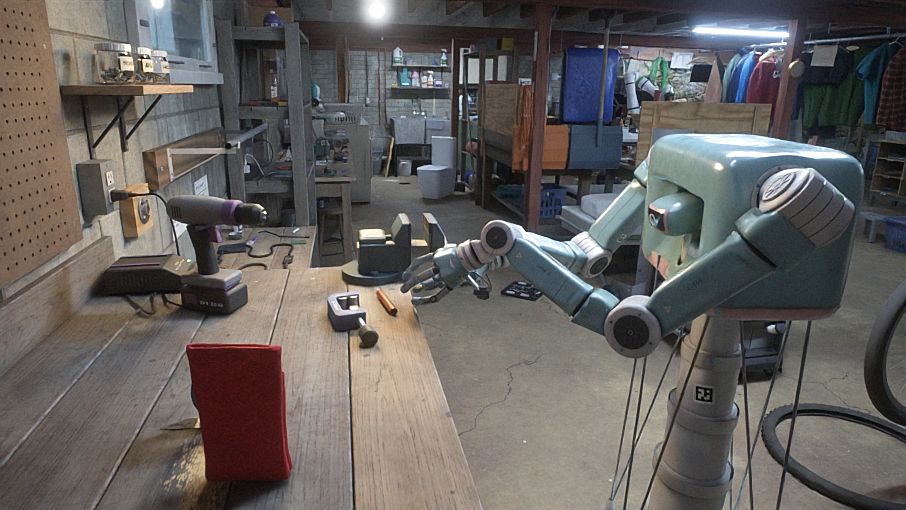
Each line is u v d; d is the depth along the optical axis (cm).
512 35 685.5
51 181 99.8
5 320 84.7
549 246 126.3
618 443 213.5
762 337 257.6
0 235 84.1
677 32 668.9
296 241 229.2
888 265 442.4
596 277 402.7
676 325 86.6
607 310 92.2
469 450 208.1
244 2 327.2
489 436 216.8
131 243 143.6
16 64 89.6
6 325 84.9
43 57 98.0
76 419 73.1
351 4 631.7
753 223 78.9
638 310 88.5
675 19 574.8
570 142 430.8
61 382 82.0
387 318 107.6
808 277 89.1
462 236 506.6
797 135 664.5
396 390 82.2
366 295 119.2
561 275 96.4
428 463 66.3
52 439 68.8
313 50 810.2
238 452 60.7
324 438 70.6
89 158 120.9
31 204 93.0
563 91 702.5
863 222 592.5
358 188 631.5
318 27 640.5
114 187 122.4
